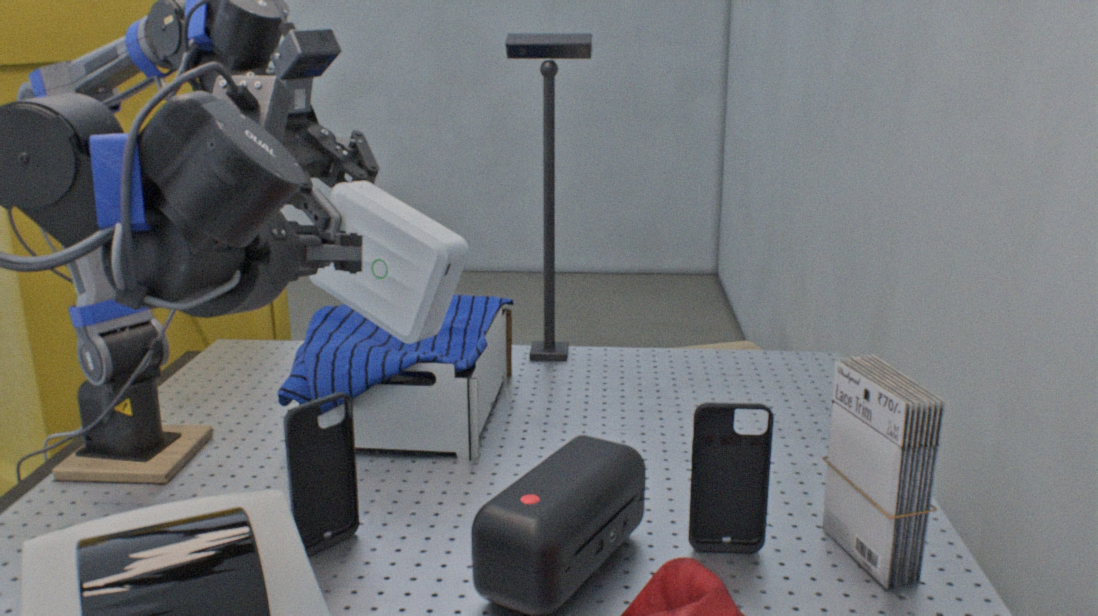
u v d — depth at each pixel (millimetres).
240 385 1413
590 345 3822
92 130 500
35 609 641
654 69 4614
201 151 483
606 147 4732
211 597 631
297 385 1153
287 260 582
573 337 3918
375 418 1177
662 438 1231
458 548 977
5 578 926
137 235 507
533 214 4849
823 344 2514
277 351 1557
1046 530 1243
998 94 1416
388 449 1202
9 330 1790
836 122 2409
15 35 1582
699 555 963
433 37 4637
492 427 1265
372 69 4697
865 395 923
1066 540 1189
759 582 917
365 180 848
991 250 1433
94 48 1696
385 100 4735
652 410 1319
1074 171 1183
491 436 1238
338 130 4792
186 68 870
